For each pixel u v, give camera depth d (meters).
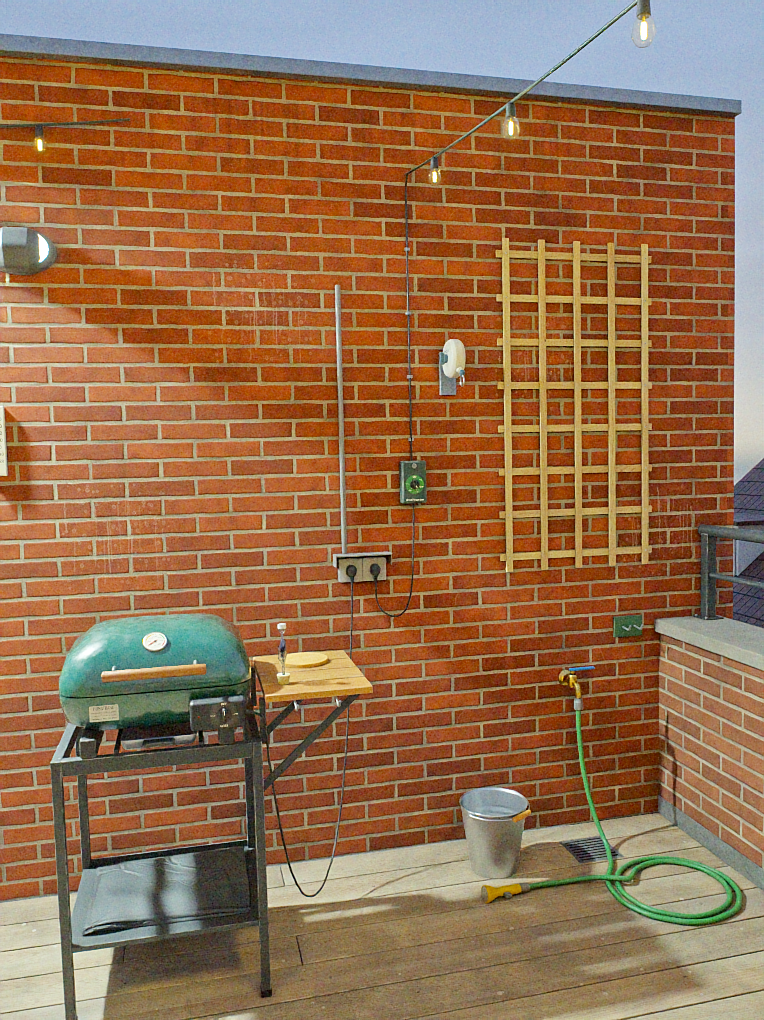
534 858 2.855
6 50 2.455
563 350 2.980
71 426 2.602
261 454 2.748
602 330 3.011
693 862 2.770
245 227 2.689
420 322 2.848
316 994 2.154
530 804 3.065
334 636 2.847
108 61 2.542
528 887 2.624
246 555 2.758
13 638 2.601
